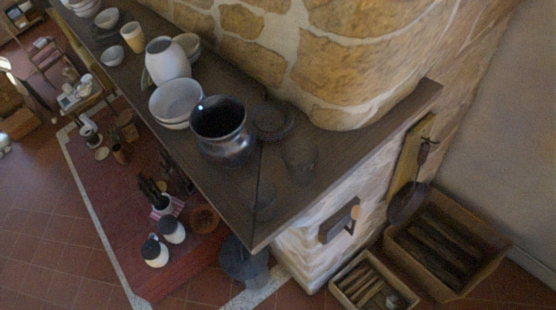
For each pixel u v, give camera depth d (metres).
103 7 1.610
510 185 1.444
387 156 1.137
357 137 0.715
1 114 4.137
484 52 1.128
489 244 1.638
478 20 0.733
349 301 1.707
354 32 0.578
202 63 1.068
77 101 3.184
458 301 1.656
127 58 1.242
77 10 1.518
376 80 0.629
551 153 1.192
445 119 1.298
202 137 0.678
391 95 0.696
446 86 1.068
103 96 3.240
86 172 2.819
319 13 0.623
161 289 2.178
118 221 2.395
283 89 0.847
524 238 1.533
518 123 1.250
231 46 0.959
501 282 1.629
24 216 3.254
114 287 2.459
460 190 1.756
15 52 5.846
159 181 2.472
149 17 1.380
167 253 2.038
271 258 2.193
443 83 1.041
